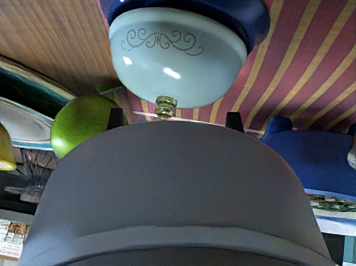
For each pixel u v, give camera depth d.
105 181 0.091
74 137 0.289
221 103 0.314
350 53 0.211
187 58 0.169
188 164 0.093
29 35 0.265
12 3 0.229
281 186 0.097
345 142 0.276
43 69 0.321
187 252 0.058
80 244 0.062
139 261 0.057
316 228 0.096
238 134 0.109
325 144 0.274
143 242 0.060
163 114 0.187
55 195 0.096
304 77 0.246
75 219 0.084
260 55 0.229
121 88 0.330
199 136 0.102
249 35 0.186
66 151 0.295
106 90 0.316
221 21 0.186
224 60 0.176
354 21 0.184
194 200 0.084
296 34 0.202
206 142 0.100
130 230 0.062
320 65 0.229
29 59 0.306
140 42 0.171
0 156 0.385
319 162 0.264
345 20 0.184
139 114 0.382
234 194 0.087
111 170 0.093
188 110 0.344
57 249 0.064
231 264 0.057
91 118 0.293
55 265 0.062
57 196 0.095
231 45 0.177
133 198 0.084
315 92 0.265
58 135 0.295
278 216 0.087
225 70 0.179
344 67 0.226
